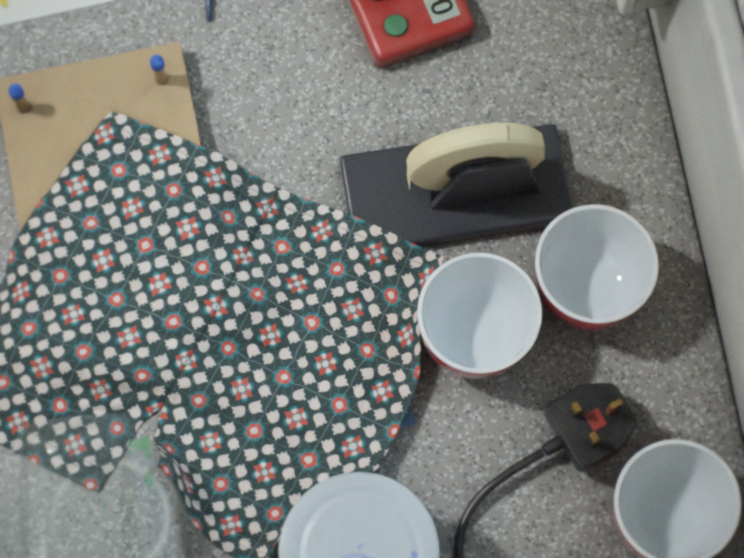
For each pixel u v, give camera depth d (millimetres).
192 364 1169
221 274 1179
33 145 1206
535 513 1158
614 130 1229
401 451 1169
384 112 1232
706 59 1116
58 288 1177
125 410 1172
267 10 1252
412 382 1166
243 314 1175
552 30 1248
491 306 1186
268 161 1222
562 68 1241
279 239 1204
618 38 1247
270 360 1180
